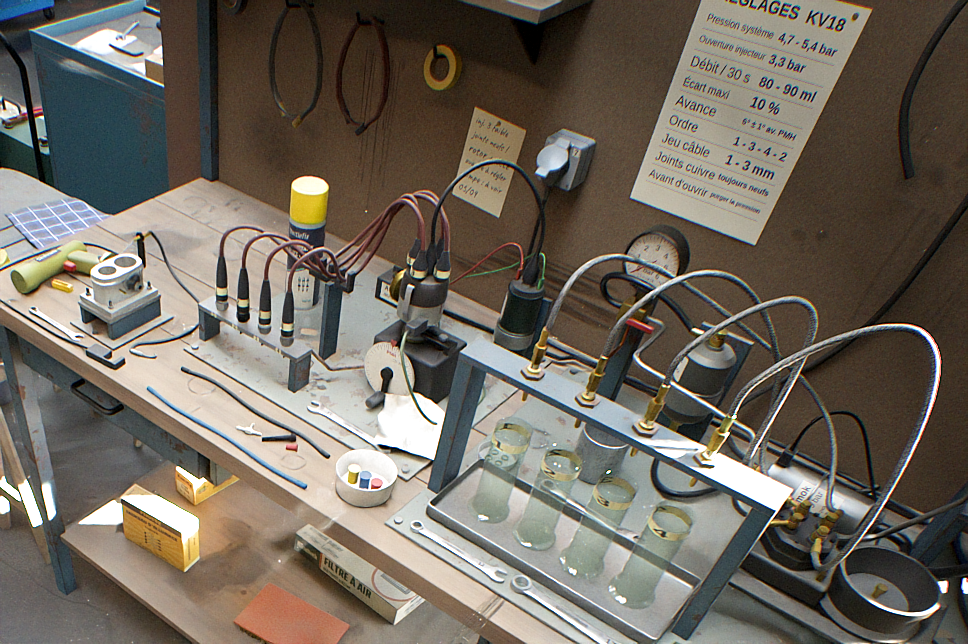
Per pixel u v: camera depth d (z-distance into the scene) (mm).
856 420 1226
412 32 1448
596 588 1195
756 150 1213
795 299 907
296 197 1451
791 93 1149
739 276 1324
